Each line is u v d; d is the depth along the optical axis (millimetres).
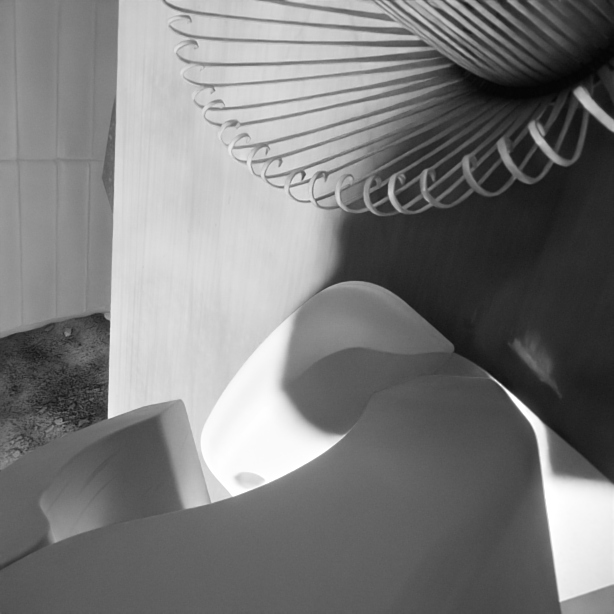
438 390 100
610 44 84
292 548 55
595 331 131
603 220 125
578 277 131
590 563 141
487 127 84
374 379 157
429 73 96
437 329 159
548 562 67
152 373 271
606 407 133
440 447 68
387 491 60
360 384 160
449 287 154
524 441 68
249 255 207
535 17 65
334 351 154
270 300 204
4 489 89
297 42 84
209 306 229
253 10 181
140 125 236
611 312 128
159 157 232
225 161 205
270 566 53
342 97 165
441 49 74
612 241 125
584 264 130
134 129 240
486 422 75
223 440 199
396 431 76
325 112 170
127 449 112
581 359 134
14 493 86
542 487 70
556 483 140
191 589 52
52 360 1683
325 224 179
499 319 146
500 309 146
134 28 225
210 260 223
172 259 240
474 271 148
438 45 73
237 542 58
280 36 176
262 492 67
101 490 103
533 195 134
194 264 230
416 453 68
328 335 156
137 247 257
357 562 50
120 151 250
